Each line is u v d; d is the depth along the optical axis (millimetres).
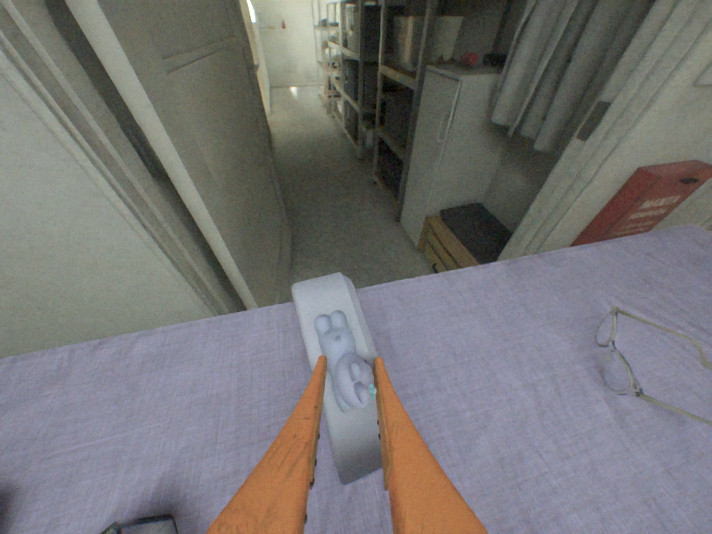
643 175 611
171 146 452
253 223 946
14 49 261
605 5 650
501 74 987
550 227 727
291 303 411
